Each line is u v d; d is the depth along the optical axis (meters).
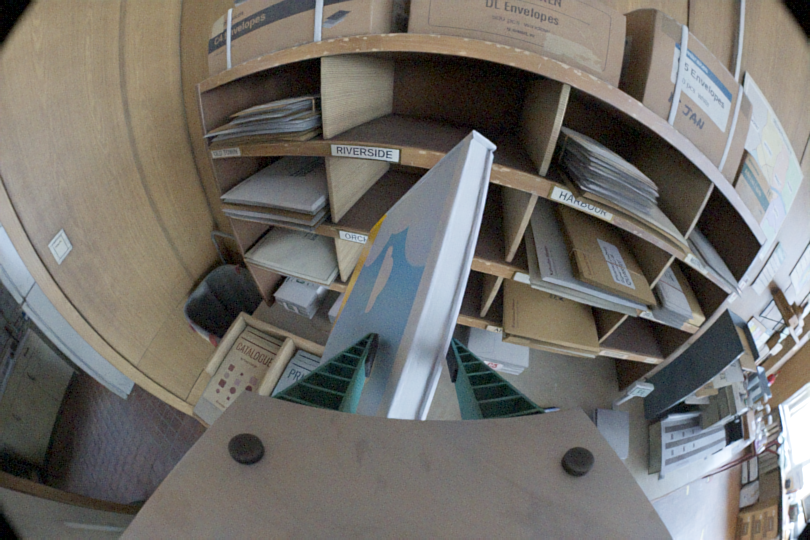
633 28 0.079
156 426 0.839
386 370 0.113
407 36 0.168
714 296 0.232
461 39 0.159
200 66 0.389
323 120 0.271
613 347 0.409
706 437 0.230
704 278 0.274
